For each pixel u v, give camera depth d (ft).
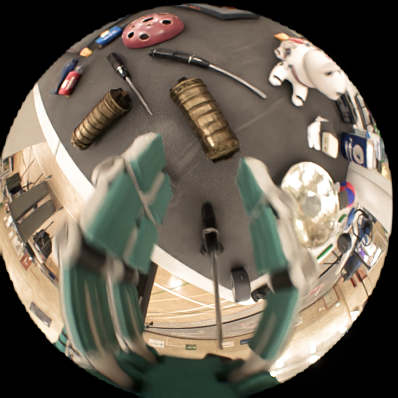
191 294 5.888
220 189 0.628
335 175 0.526
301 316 20.095
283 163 0.547
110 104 0.322
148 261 0.186
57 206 3.645
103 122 0.381
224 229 0.736
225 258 0.855
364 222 0.434
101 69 0.278
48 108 0.275
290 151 0.513
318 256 0.954
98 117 0.345
